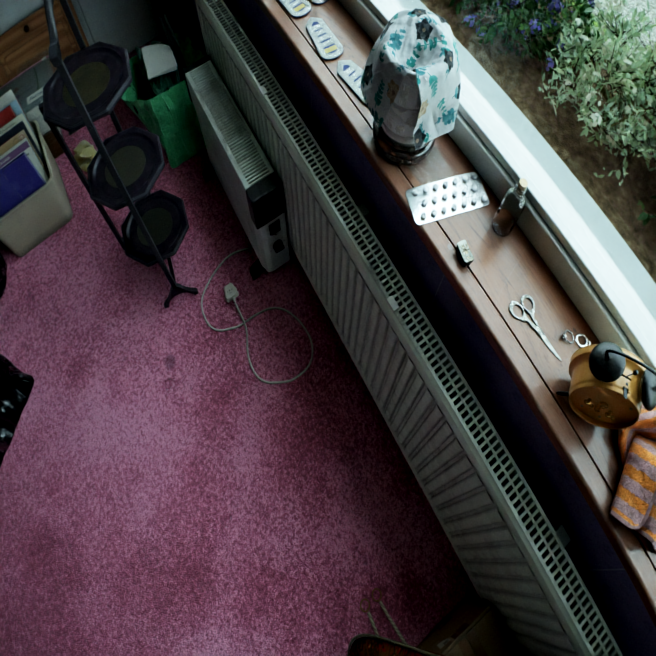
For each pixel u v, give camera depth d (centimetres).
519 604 83.6
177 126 161.0
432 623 116.3
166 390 140.7
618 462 59.7
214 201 166.4
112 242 160.9
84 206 167.2
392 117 71.7
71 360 144.4
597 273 63.3
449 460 90.1
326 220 100.1
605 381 52.1
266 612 118.1
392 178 77.7
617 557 62.3
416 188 76.7
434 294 86.1
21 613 116.4
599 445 60.7
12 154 141.4
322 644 115.1
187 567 122.2
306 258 133.9
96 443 134.7
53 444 134.4
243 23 124.0
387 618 117.1
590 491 58.6
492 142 72.3
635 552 55.2
